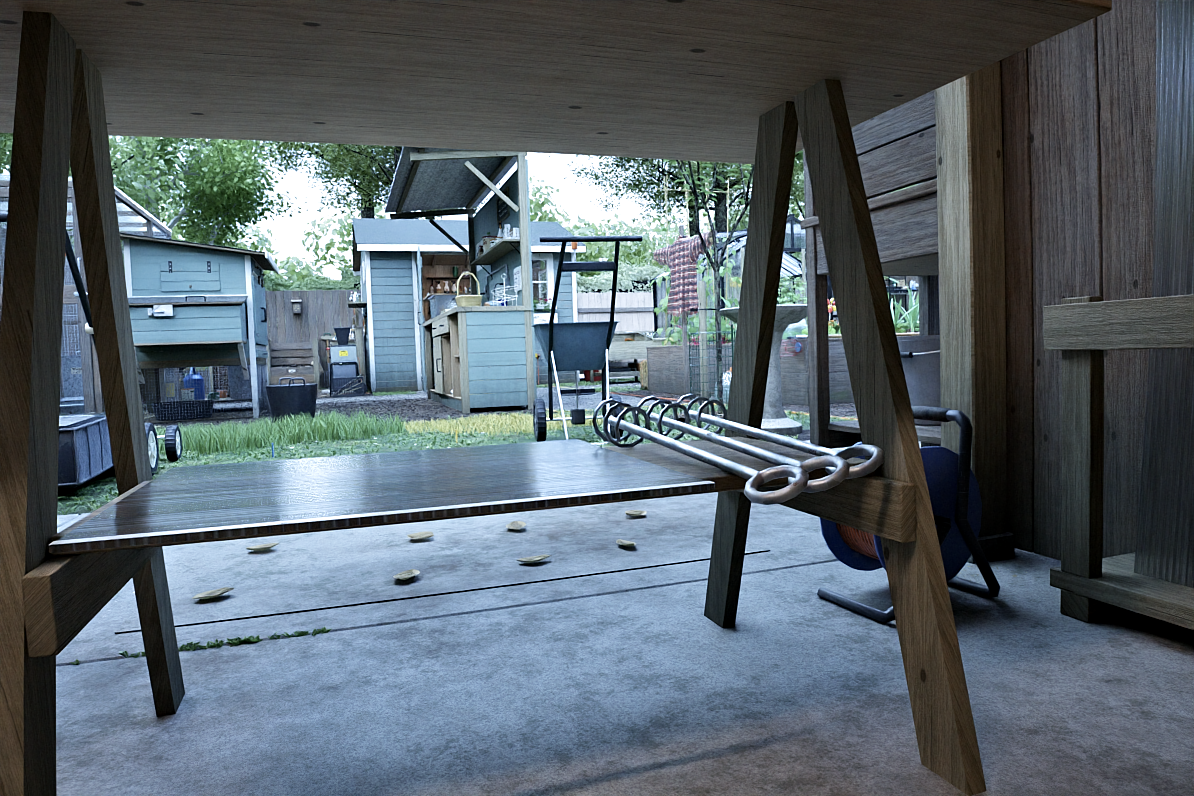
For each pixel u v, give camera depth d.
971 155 1.433
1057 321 1.139
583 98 0.912
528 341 6.228
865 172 2.037
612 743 0.841
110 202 0.783
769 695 0.944
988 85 1.441
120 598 1.428
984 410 1.466
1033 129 1.397
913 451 0.782
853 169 0.848
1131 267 1.233
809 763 0.782
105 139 0.772
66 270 8.419
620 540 1.721
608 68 0.818
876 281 0.820
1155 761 0.745
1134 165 1.217
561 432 4.331
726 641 1.128
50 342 0.600
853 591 1.334
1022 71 1.411
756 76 0.855
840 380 5.730
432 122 0.982
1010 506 1.495
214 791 0.762
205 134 0.986
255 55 0.741
